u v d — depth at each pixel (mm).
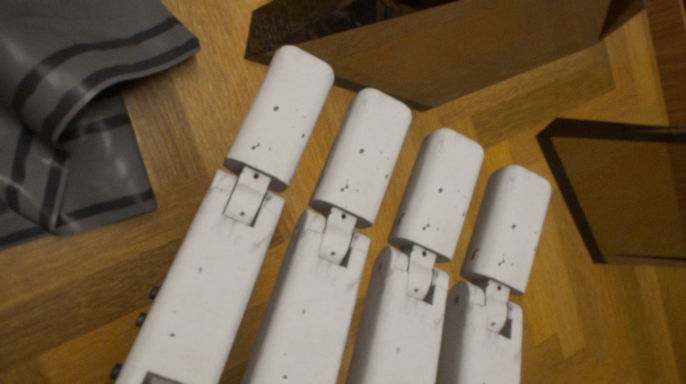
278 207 106
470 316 114
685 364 468
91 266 241
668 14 604
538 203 126
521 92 365
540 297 379
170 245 257
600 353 412
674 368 460
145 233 252
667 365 455
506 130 359
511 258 120
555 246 385
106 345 245
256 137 106
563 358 392
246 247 98
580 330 400
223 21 266
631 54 420
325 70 114
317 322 97
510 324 116
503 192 125
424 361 103
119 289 247
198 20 261
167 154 255
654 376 447
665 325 452
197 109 262
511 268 120
